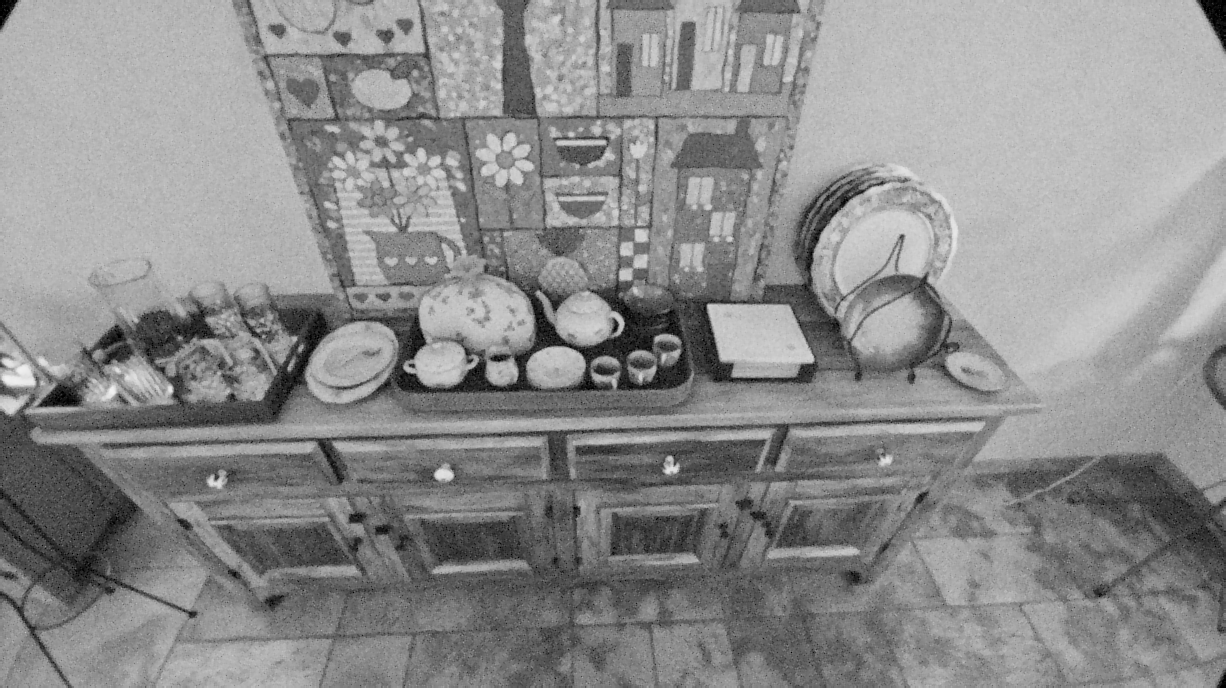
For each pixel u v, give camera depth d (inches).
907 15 38.18
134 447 40.26
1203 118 44.03
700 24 35.30
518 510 49.16
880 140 44.34
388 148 39.22
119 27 36.02
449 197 41.79
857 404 40.90
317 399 40.63
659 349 41.32
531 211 42.88
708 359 44.74
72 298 50.59
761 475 47.59
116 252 47.59
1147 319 59.70
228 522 47.88
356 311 47.86
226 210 45.50
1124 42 39.88
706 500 49.83
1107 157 46.26
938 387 42.44
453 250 44.65
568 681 56.93
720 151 40.65
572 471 44.53
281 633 60.19
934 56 40.12
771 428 42.58
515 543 53.78
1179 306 58.60
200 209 45.31
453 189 41.41
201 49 37.30
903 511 53.15
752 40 36.04
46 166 42.03
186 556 67.05
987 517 72.80
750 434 42.47
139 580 64.53
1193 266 54.87
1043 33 39.34
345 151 39.17
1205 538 70.27
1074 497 75.39
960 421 43.35
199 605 62.39
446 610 62.49
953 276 54.26
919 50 39.79
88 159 41.92
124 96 39.01
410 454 41.73
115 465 40.91
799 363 41.78
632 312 43.46
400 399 39.43
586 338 42.34
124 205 44.68
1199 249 53.41
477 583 59.07
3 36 35.14
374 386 40.59
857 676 57.55
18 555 55.49
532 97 37.59
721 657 58.93
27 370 58.77
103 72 37.82
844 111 42.59
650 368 39.64
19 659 56.78
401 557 54.21
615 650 59.39
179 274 49.48
